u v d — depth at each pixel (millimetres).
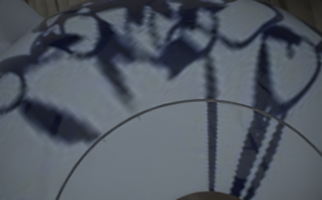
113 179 88
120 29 100
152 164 89
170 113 91
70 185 89
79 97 93
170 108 91
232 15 103
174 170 88
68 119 92
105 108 92
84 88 94
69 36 102
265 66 96
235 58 96
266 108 93
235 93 93
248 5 108
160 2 105
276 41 101
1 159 94
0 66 107
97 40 99
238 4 107
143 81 93
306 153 92
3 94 100
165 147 89
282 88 95
